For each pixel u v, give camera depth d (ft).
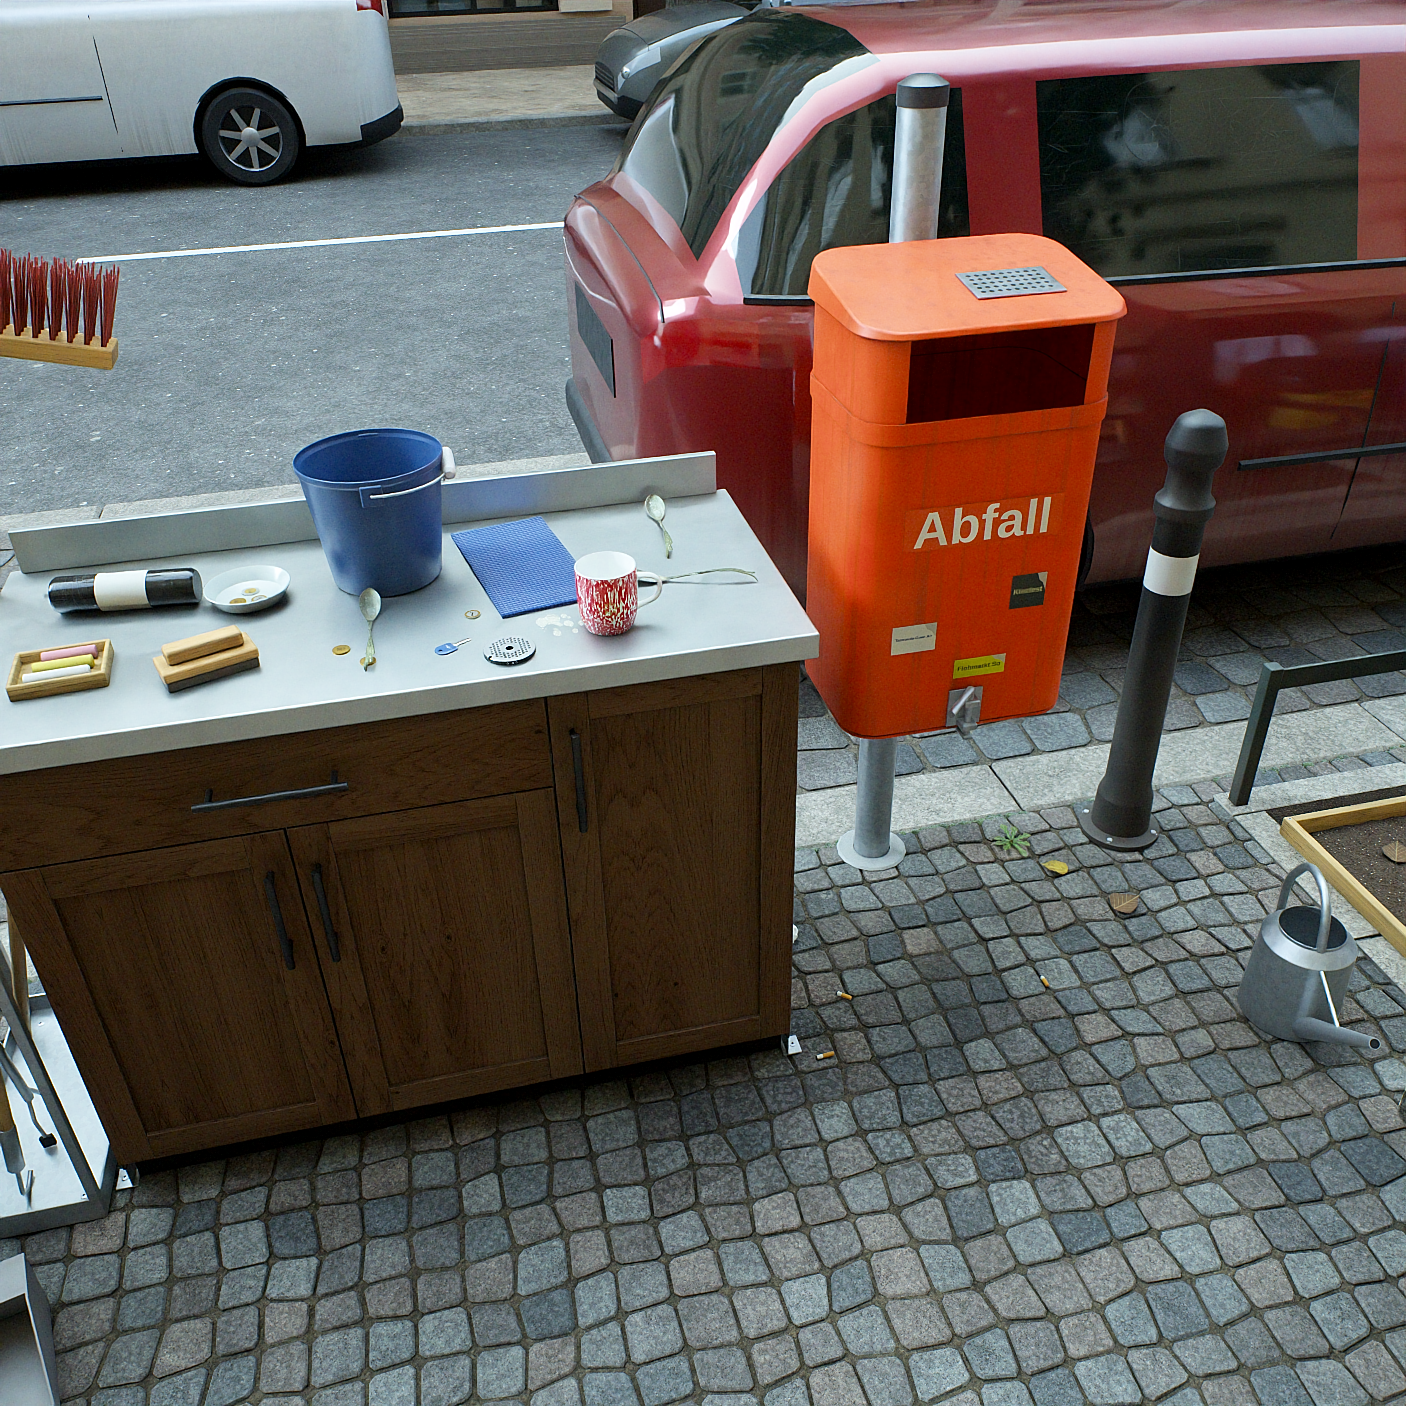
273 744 5.368
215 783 5.404
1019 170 8.973
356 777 5.550
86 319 5.502
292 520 6.503
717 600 5.917
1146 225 9.243
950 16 9.656
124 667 5.527
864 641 6.612
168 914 5.734
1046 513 6.391
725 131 9.483
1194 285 9.384
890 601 6.461
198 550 6.473
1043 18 9.488
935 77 6.213
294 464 5.852
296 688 5.345
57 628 5.841
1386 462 10.432
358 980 6.169
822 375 6.427
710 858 6.305
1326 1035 6.875
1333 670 8.793
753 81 9.547
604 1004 6.644
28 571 6.330
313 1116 6.590
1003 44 9.006
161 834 5.476
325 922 5.763
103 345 5.589
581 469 6.719
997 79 8.839
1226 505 10.301
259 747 5.360
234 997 6.077
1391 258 9.698
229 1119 6.468
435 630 5.740
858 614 6.549
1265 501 10.372
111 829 5.406
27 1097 6.794
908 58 8.786
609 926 6.391
